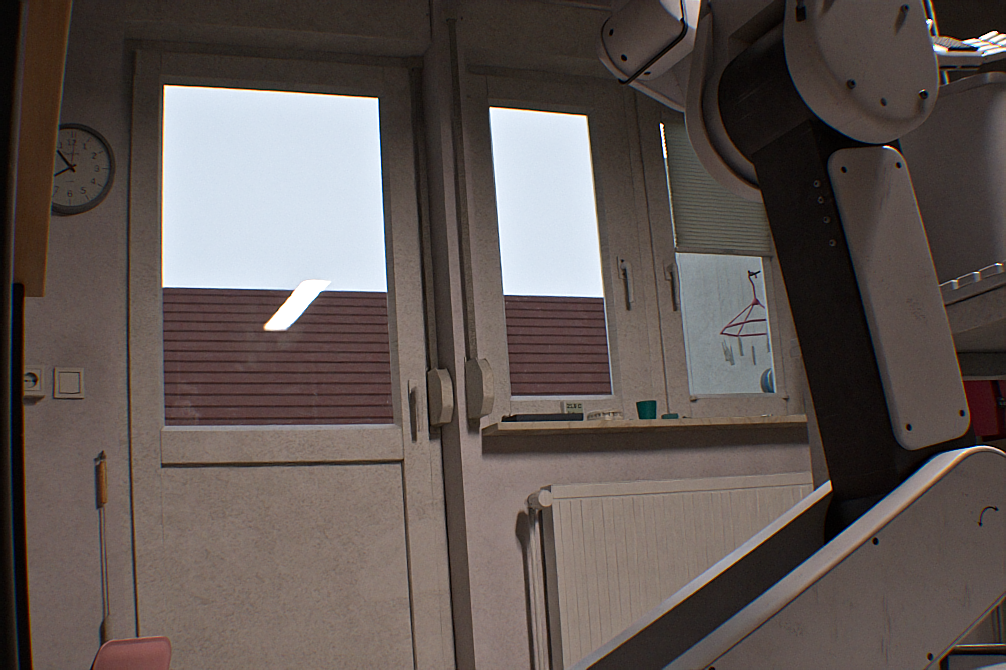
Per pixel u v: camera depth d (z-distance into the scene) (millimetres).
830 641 868
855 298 1007
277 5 3492
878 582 895
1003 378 1881
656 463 3594
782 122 1054
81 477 2986
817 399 1074
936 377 1011
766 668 844
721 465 3676
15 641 320
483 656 3274
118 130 3212
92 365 3057
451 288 3474
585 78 3977
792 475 3639
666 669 850
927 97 1003
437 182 3590
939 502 933
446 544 3463
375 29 3592
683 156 4015
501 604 3325
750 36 1146
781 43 1029
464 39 3696
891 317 1005
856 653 874
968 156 1559
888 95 989
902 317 1010
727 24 1154
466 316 3472
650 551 3409
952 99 1580
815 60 971
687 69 1340
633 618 3345
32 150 744
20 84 355
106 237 3141
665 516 3450
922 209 1607
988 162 1538
